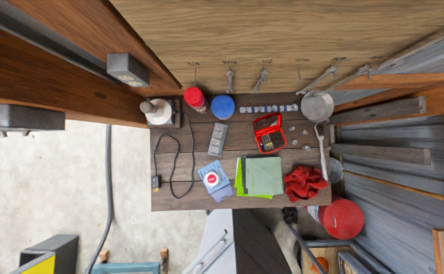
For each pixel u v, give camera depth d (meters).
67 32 0.286
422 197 0.832
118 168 1.533
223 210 1.233
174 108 0.653
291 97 0.694
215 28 0.268
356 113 1.123
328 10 0.238
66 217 1.513
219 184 0.677
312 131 0.689
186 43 0.307
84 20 0.259
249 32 0.281
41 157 1.535
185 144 0.685
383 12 0.246
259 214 1.518
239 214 1.166
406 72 0.626
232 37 0.293
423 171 0.835
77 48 0.391
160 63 0.434
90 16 0.251
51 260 1.210
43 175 1.529
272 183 0.660
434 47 0.451
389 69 0.591
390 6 0.235
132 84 0.428
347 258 1.136
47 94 0.333
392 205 0.987
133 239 1.507
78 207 1.517
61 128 0.366
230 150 0.695
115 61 0.352
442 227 0.758
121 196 1.522
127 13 0.230
